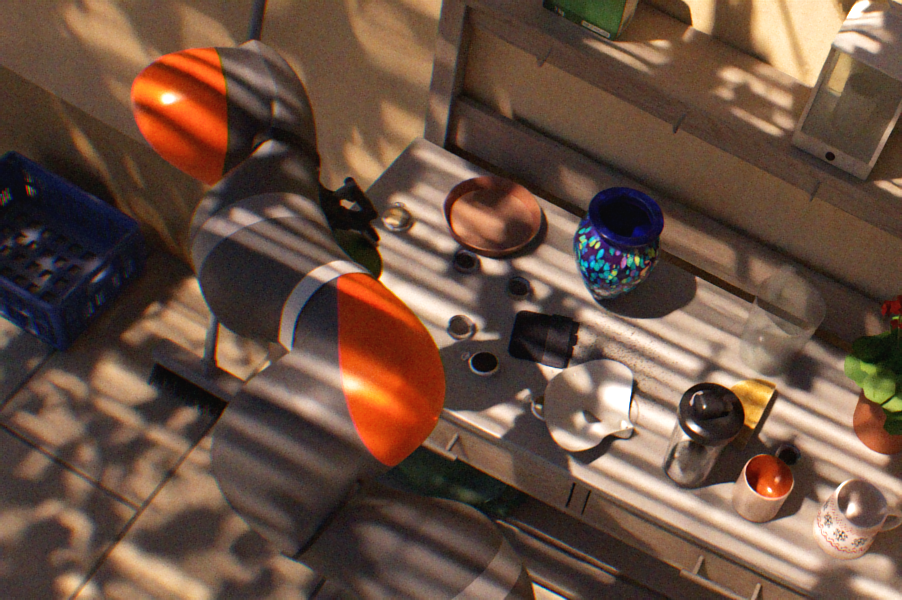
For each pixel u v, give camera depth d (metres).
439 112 2.012
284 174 1.094
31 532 2.134
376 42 2.017
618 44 1.711
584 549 2.327
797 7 1.733
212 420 2.449
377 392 0.965
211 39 2.134
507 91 2.004
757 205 2.011
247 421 0.945
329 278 1.016
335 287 1.012
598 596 2.273
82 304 2.396
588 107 1.975
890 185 1.725
